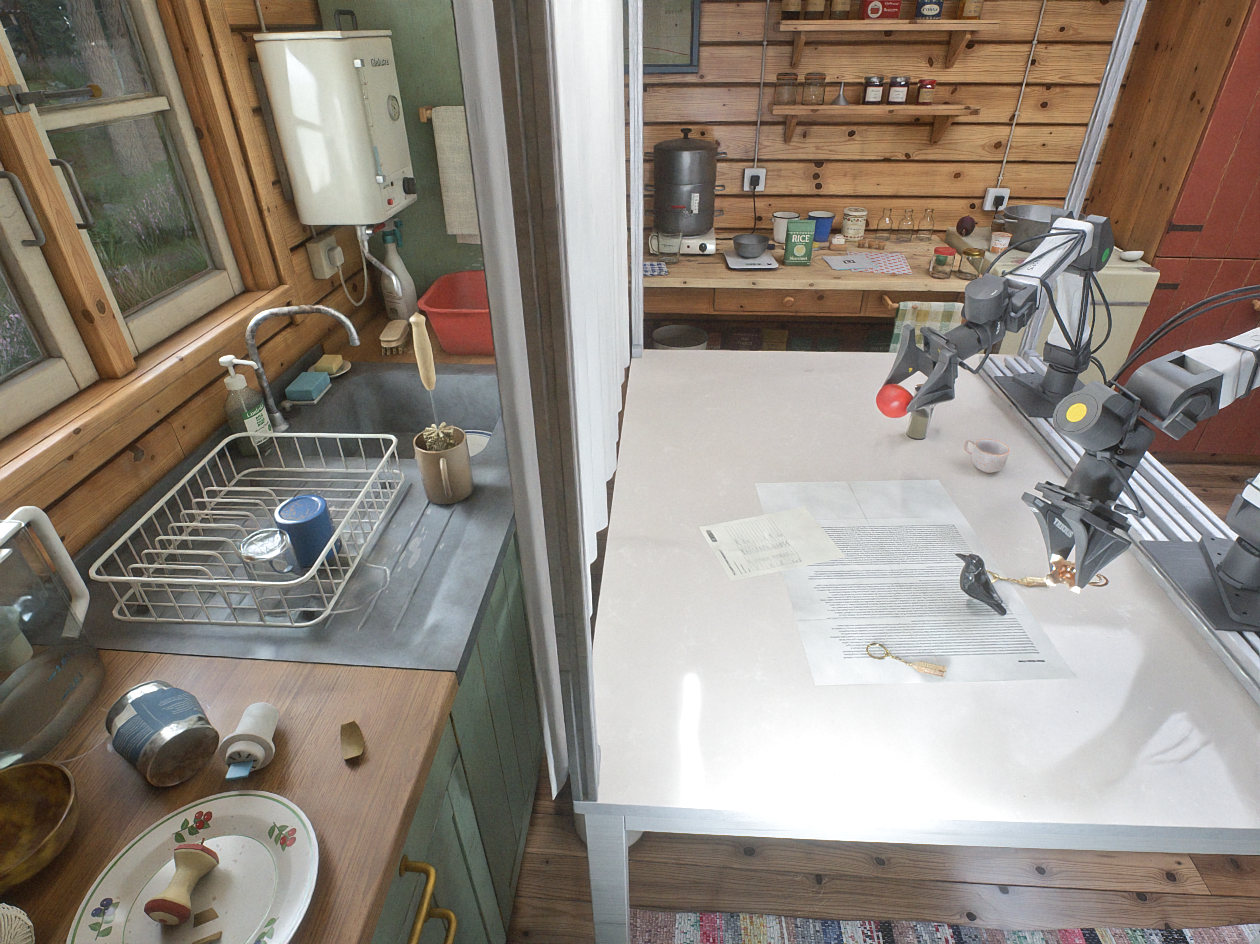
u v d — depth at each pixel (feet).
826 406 5.266
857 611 3.434
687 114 8.969
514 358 1.697
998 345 7.949
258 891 2.030
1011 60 8.335
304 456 4.164
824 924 4.579
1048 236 3.928
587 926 4.609
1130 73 8.236
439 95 5.297
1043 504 2.804
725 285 8.008
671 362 5.986
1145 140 7.947
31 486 2.955
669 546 3.886
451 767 2.938
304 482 3.946
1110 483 2.650
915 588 3.566
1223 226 7.467
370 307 6.063
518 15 1.252
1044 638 3.260
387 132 4.834
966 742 2.798
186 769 2.342
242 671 2.767
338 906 2.013
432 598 3.140
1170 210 7.510
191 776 2.366
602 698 3.016
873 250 8.880
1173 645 3.206
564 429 1.708
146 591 3.200
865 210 9.099
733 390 5.515
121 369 3.515
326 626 2.998
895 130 8.870
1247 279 7.751
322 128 4.454
